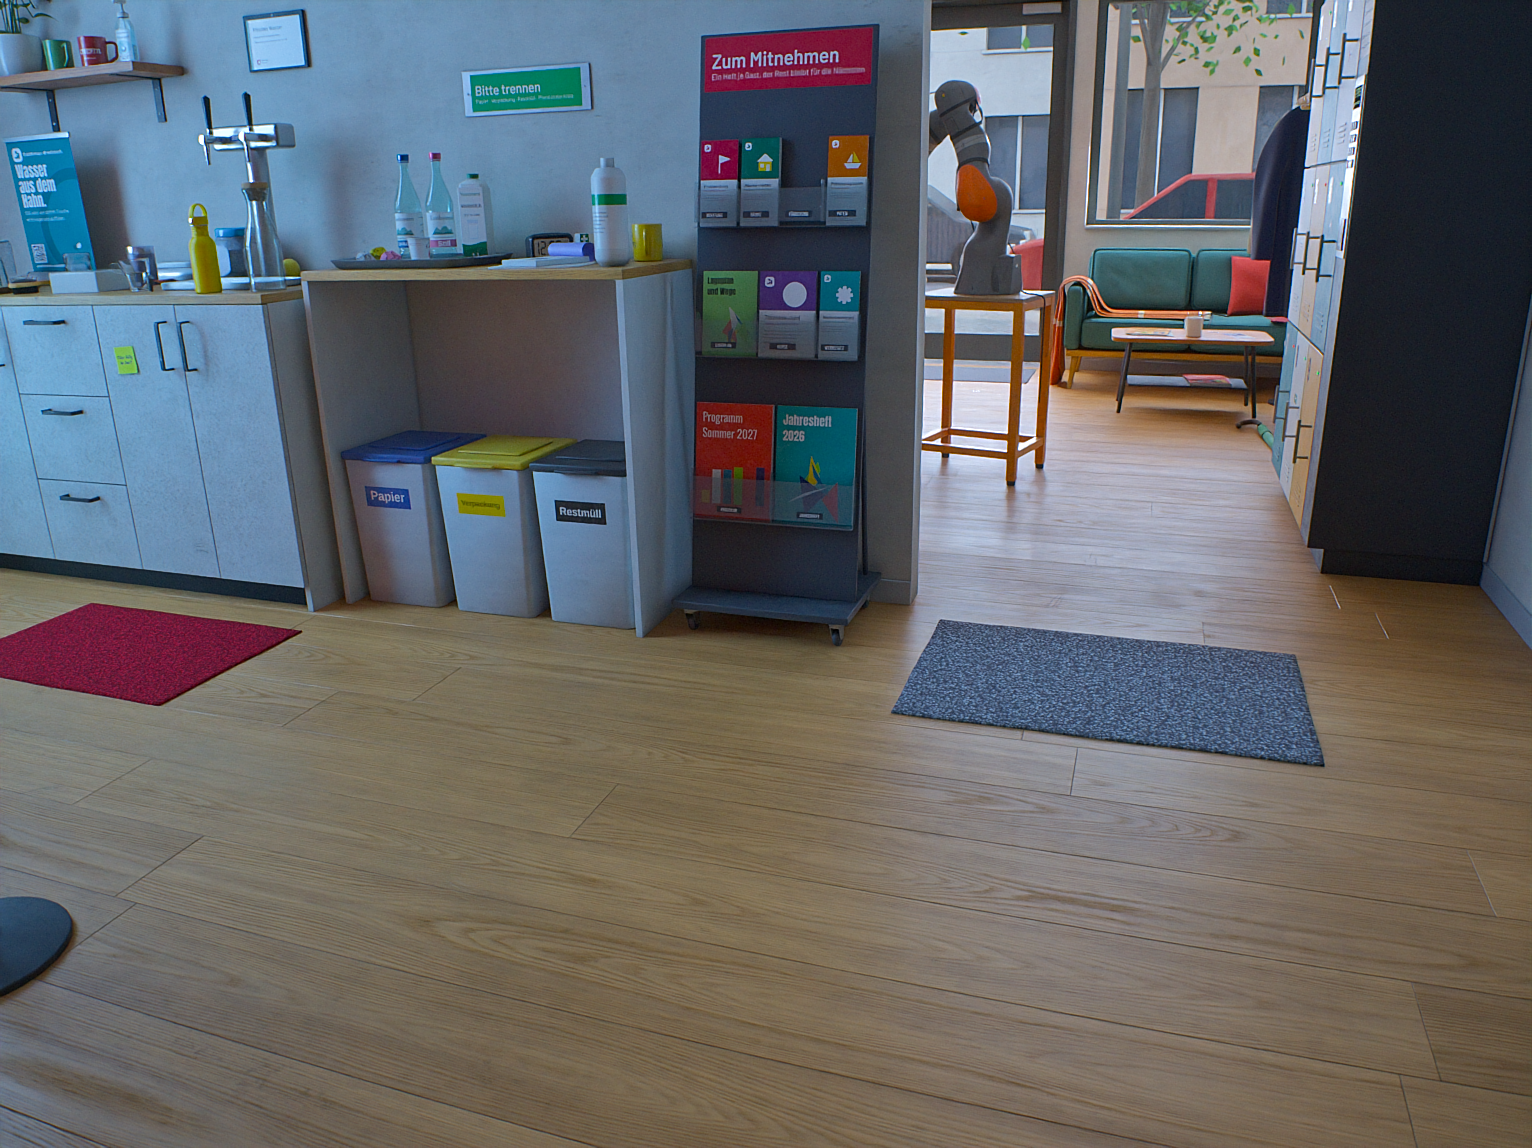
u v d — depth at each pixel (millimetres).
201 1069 1476
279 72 3273
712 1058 1494
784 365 2841
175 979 1655
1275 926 1733
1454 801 2072
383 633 3014
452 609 3184
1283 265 4774
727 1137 1363
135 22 3382
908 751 2321
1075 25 6662
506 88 3054
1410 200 2952
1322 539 3300
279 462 3028
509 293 3243
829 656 2810
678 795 2167
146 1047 1515
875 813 2090
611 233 2711
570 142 3050
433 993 1625
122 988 1634
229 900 1850
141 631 3045
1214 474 4542
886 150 2788
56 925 1757
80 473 3295
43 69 3552
